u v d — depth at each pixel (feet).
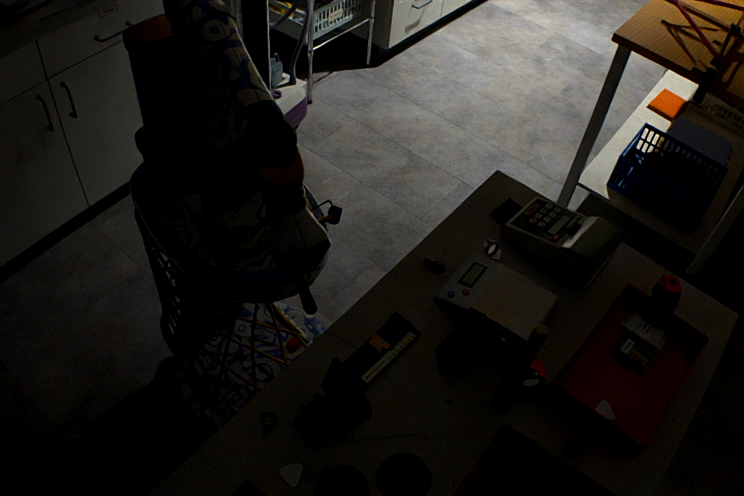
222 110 3.587
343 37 11.202
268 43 3.909
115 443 6.032
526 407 3.429
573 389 3.508
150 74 3.752
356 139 9.336
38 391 6.311
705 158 7.964
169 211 4.445
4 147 6.148
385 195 8.606
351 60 10.718
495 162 9.219
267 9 3.722
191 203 4.512
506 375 3.513
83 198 7.497
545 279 4.042
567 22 12.295
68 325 6.892
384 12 9.957
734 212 6.746
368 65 10.543
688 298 4.013
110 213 8.058
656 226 7.766
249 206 4.045
